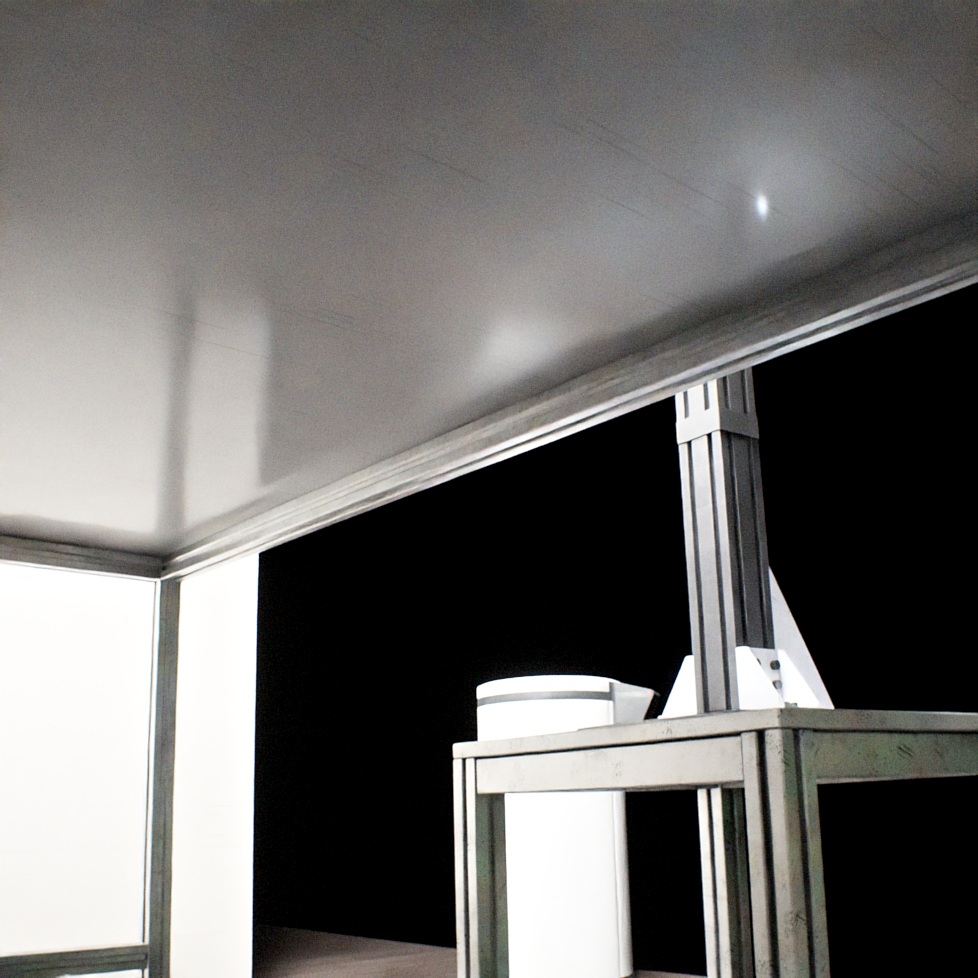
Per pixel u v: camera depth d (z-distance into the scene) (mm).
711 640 1116
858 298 795
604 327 912
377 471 1248
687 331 919
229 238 749
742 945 1306
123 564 1642
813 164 678
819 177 693
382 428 1140
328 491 1324
